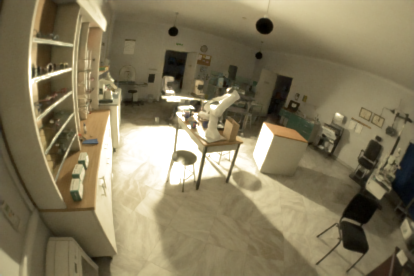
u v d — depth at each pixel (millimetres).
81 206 704
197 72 6186
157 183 2142
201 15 3449
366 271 976
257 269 1244
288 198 2333
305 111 5228
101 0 1623
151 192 1965
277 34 3617
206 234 1577
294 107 5535
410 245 973
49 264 417
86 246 839
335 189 2732
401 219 1643
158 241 1375
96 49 1630
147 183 2093
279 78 7830
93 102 1965
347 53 2639
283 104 8181
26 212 429
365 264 1081
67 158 1005
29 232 376
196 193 2135
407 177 1817
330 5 1269
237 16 3069
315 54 4098
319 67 4447
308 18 1986
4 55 195
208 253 1367
